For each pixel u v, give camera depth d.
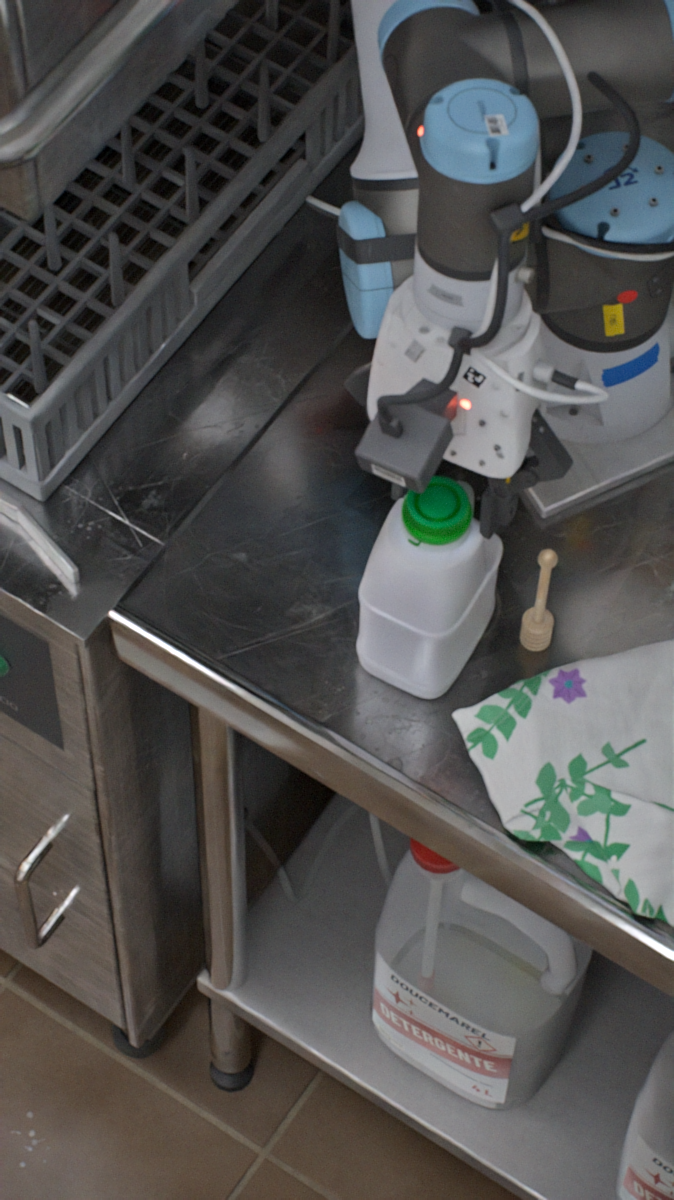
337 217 2.062
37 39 1.423
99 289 2.018
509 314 1.622
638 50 1.605
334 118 2.048
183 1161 2.636
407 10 1.619
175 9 1.442
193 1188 2.623
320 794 2.620
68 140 1.510
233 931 2.355
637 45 1.604
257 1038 2.697
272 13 2.120
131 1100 2.665
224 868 2.244
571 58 1.600
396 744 1.846
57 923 2.360
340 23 2.172
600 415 1.928
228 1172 2.631
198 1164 2.635
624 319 1.860
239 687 1.856
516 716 1.841
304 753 1.859
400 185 1.784
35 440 1.876
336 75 2.000
